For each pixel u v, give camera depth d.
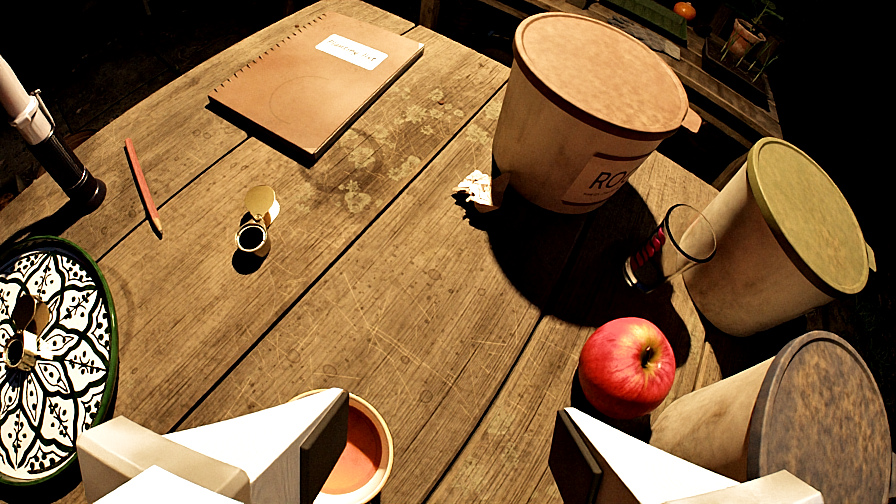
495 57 1.386
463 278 0.275
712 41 0.941
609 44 0.297
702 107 0.878
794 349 0.130
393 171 0.332
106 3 1.928
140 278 0.234
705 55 0.880
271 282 0.253
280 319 0.245
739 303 0.228
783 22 1.073
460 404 0.215
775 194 0.207
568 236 0.309
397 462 0.187
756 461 0.098
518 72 0.275
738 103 0.818
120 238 0.253
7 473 0.105
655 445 0.183
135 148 0.310
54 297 0.198
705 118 0.889
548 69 0.255
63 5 1.553
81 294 0.206
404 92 0.402
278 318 0.242
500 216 0.315
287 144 0.328
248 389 0.203
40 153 0.200
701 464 0.133
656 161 0.383
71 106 1.322
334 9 0.503
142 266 0.241
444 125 0.376
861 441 0.090
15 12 1.325
